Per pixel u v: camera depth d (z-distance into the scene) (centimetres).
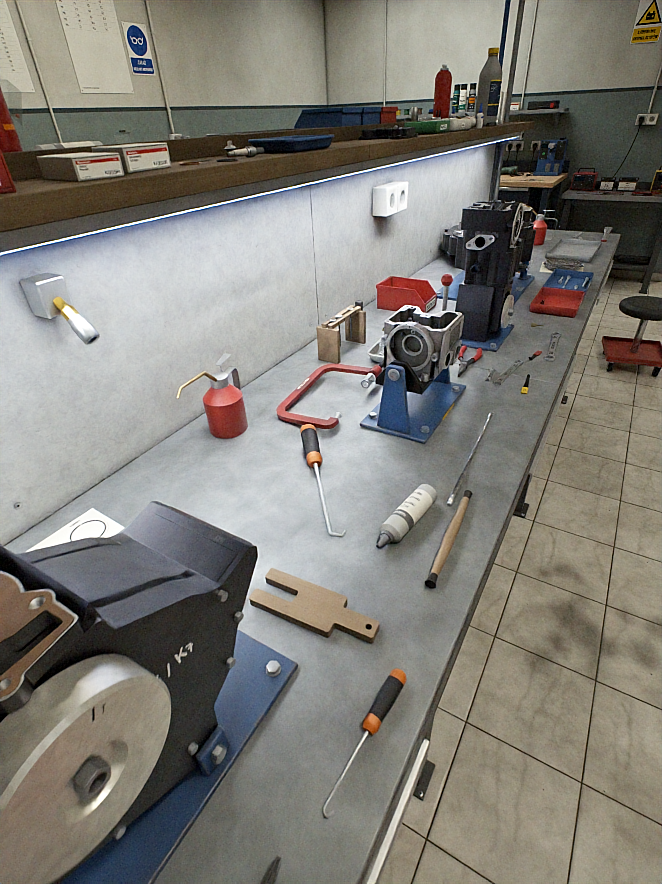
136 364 81.8
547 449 234.2
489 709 133.7
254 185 75.7
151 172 61.0
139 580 36.0
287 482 79.9
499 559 178.2
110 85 313.1
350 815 41.5
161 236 79.4
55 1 274.2
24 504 70.9
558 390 102.7
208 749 42.4
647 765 120.8
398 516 67.5
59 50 282.5
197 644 37.9
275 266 107.4
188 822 40.8
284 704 49.6
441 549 64.4
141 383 83.7
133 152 61.1
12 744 23.1
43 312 62.8
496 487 76.8
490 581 170.0
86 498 78.4
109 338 76.0
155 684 29.1
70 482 76.7
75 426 74.8
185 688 38.1
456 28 426.0
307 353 123.2
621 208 432.5
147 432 87.8
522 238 150.3
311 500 75.9
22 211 46.7
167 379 88.6
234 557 40.3
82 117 303.6
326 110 119.6
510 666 143.8
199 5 353.6
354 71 486.0
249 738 46.6
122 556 39.0
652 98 383.8
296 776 44.1
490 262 114.3
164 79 345.2
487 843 109.2
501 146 229.6
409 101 474.7
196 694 39.7
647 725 128.6
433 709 50.8
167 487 80.0
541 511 198.5
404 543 67.5
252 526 71.5
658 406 263.4
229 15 378.6
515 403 98.4
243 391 107.3
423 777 119.9
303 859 39.1
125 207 56.0
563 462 225.2
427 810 114.8
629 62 381.1
